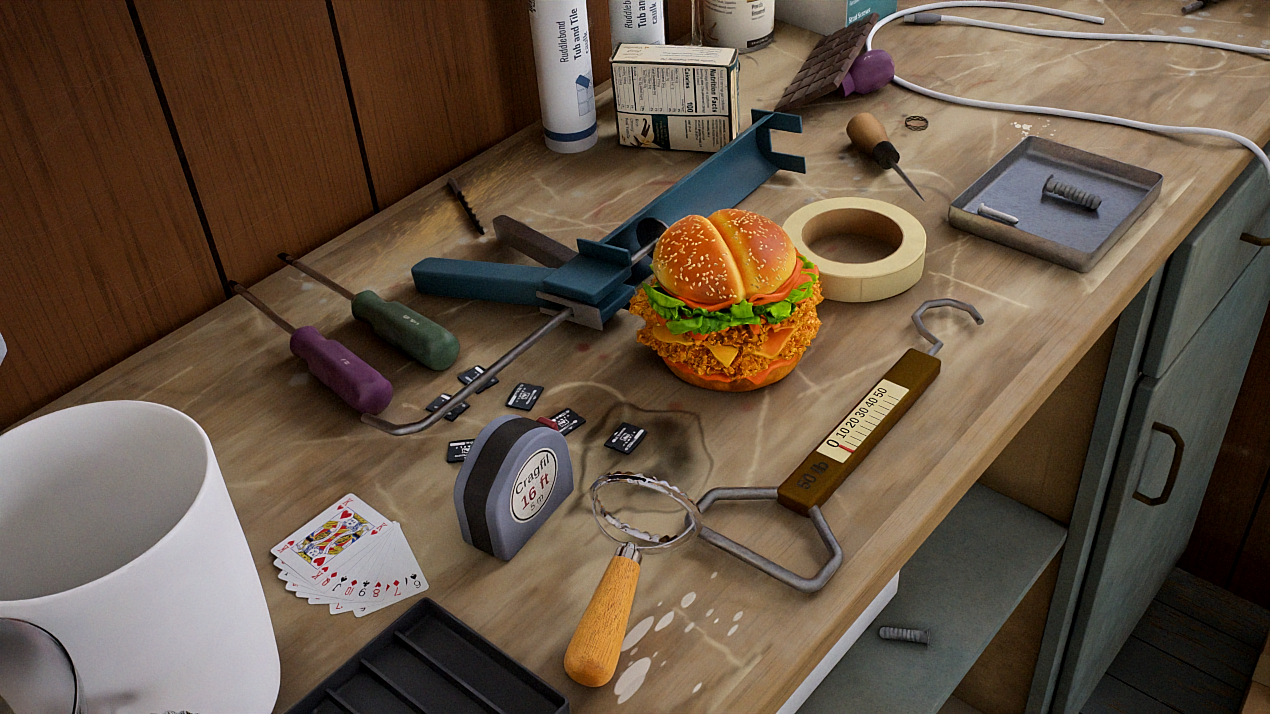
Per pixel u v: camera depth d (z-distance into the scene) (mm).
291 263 970
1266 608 1765
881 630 1157
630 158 1098
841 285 904
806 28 1282
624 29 1104
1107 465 1185
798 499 741
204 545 553
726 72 1038
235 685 598
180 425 597
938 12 1298
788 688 664
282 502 785
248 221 971
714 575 716
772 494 752
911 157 1070
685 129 1082
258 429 841
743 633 682
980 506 1286
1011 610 1190
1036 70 1183
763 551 728
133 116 861
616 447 802
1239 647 1718
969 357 855
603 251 893
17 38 779
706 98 1060
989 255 949
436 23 1043
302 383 877
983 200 1003
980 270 934
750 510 755
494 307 935
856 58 1152
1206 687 1671
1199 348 1212
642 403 838
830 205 974
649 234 939
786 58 1235
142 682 552
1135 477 1211
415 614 692
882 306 907
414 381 872
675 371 849
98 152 851
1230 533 1738
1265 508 1677
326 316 939
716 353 813
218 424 848
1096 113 1111
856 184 1041
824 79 1124
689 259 799
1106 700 1664
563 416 829
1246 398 1608
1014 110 1121
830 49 1196
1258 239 1146
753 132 1052
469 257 990
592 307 856
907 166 1059
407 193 1093
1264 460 1639
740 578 713
